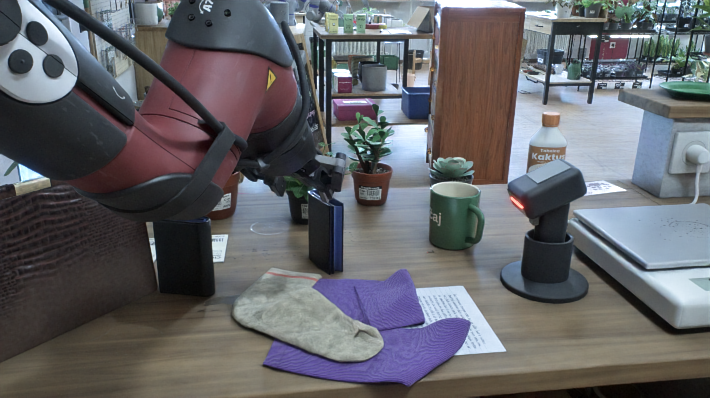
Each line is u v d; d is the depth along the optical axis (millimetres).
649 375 759
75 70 361
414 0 9235
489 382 726
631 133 5649
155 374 713
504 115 3788
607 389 1364
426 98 4927
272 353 747
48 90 348
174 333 792
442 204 1013
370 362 733
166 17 5837
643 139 1334
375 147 1168
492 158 3883
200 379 705
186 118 470
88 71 372
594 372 745
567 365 742
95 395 677
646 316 850
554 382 741
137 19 4970
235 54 495
